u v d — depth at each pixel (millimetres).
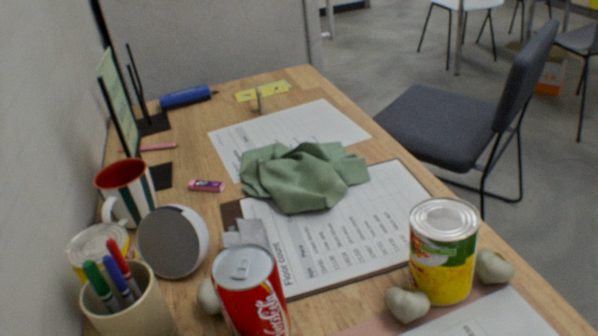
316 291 506
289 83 1072
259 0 1264
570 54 2427
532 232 1598
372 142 785
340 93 985
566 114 2325
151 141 895
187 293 529
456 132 1388
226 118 944
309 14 1337
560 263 1448
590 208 1659
